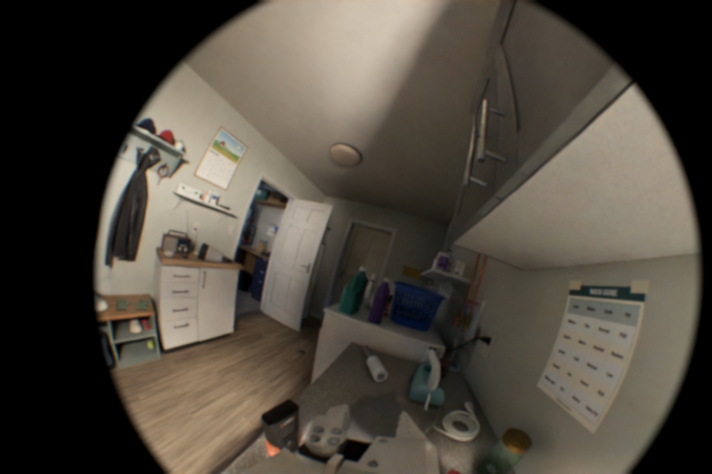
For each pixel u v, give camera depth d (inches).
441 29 8.92
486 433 12.79
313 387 14.95
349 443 2.34
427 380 19.12
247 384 35.12
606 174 2.58
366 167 69.75
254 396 32.59
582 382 6.64
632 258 4.53
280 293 88.56
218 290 41.94
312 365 63.43
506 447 7.19
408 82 23.97
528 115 4.61
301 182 89.38
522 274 21.12
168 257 20.04
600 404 4.09
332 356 35.45
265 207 126.86
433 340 36.65
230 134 31.82
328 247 120.20
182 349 25.56
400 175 70.31
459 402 19.01
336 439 2.08
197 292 32.38
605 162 2.25
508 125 6.54
